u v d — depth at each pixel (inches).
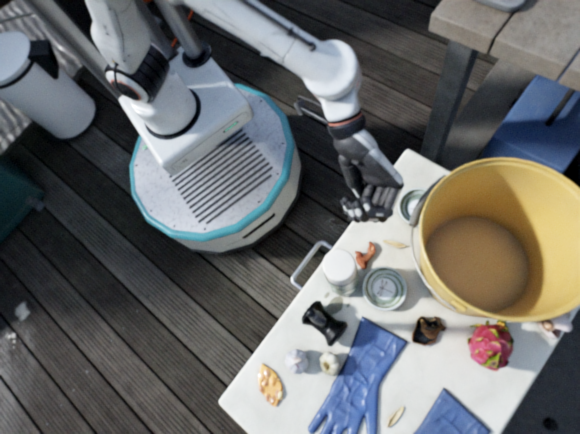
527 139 40.72
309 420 32.28
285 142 53.47
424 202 27.86
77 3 35.18
